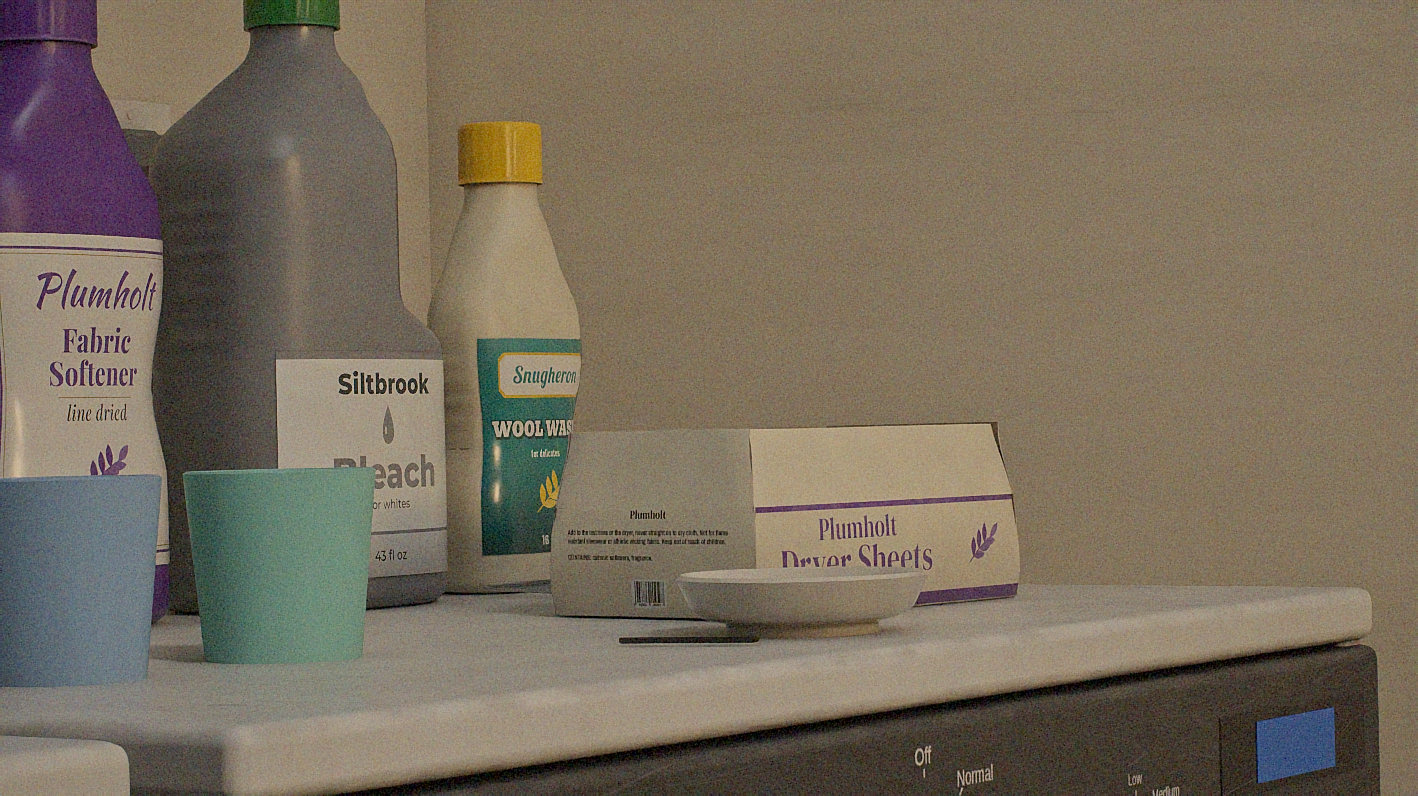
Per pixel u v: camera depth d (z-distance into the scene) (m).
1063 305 1.950
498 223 1.542
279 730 0.867
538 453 1.545
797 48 2.058
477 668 1.047
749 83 2.079
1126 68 1.925
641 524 1.295
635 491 1.300
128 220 1.325
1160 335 1.914
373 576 1.412
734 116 2.086
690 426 2.107
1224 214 1.890
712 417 2.097
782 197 2.065
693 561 1.278
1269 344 1.874
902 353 2.015
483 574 1.523
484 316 1.525
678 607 1.283
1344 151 1.847
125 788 0.821
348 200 1.406
